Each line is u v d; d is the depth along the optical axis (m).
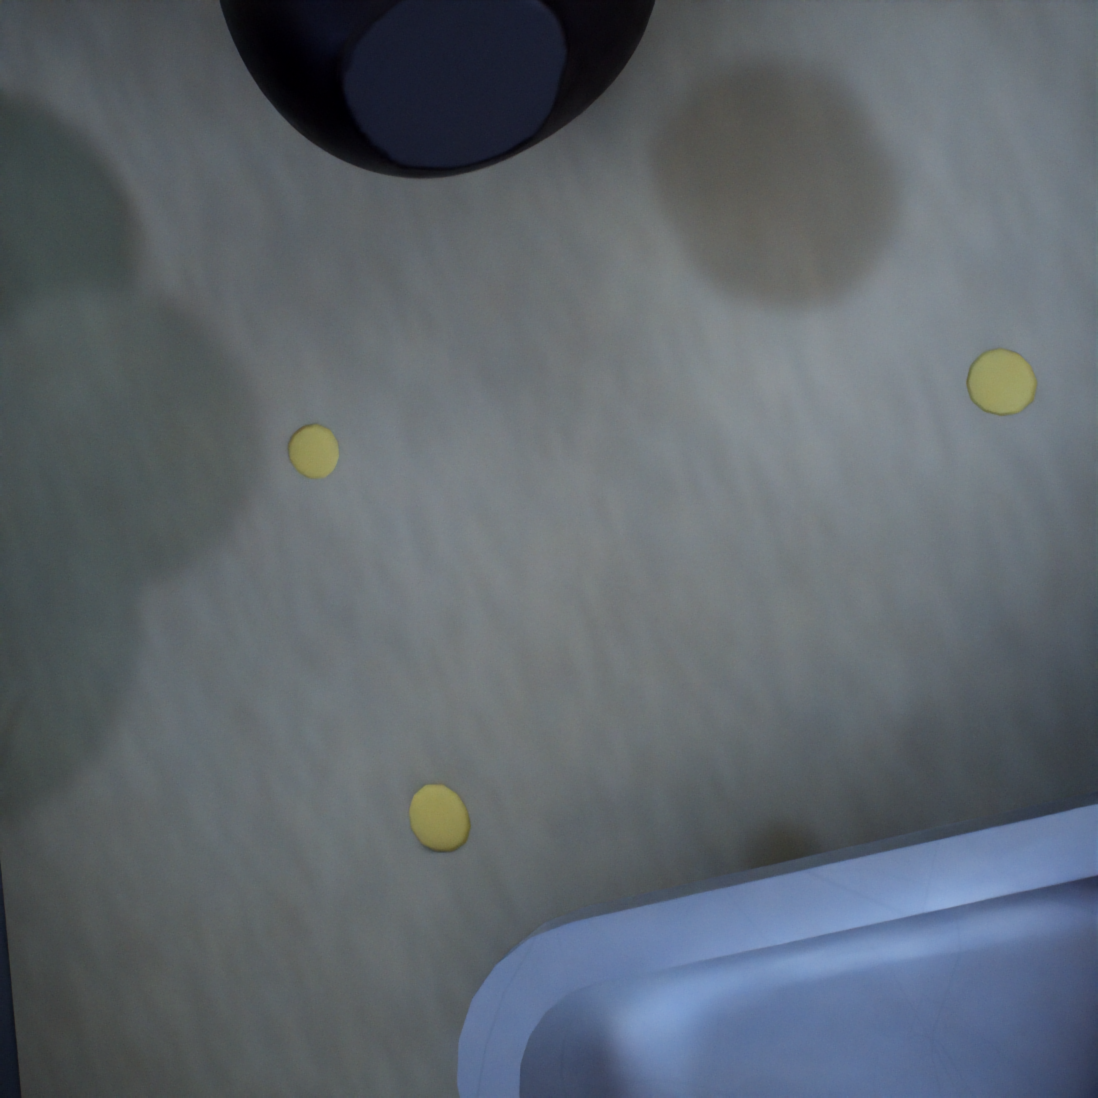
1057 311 0.260
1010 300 0.262
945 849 0.257
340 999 0.302
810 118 0.264
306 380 0.287
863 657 0.274
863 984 0.281
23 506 0.301
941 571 0.270
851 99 0.262
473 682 0.288
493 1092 0.278
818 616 0.275
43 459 0.299
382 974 0.300
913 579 0.271
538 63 0.240
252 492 0.292
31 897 0.312
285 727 0.297
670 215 0.271
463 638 0.288
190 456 0.293
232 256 0.287
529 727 0.287
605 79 0.248
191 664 0.299
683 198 0.270
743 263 0.269
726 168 0.268
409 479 0.286
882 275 0.265
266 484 0.291
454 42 0.237
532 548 0.283
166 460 0.294
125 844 0.307
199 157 0.285
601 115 0.271
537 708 0.287
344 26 0.236
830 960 0.280
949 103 0.259
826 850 0.280
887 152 0.262
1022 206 0.259
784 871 0.263
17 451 0.300
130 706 0.302
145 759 0.303
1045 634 0.268
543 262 0.276
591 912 0.272
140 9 0.284
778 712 0.278
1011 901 0.270
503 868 0.292
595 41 0.242
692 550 0.277
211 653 0.298
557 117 0.247
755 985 0.284
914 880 0.258
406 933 0.298
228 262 0.287
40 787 0.309
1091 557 0.264
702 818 0.283
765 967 0.282
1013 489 0.265
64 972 0.313
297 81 0.242
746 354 0.271
